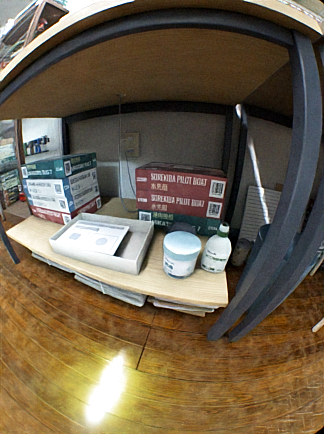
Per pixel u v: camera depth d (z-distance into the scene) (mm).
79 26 78
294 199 130
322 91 119
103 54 173
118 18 77
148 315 417
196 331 362
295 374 133
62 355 254
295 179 123
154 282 339
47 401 106
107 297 469
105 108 622
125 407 154
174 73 277
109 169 820
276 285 206
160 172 456
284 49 72
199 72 254
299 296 389
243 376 203
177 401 173
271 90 260
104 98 480
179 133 644
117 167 802
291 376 135
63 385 172
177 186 460
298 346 214
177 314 420
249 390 157
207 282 335
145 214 537
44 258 569
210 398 168
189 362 275
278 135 502
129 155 733
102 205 725
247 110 469
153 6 60
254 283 197
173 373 248
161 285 331
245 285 222
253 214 663
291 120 414
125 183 834
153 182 477
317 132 86
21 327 283
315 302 331
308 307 327
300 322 289
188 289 319
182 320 400
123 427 97
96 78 283
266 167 591
